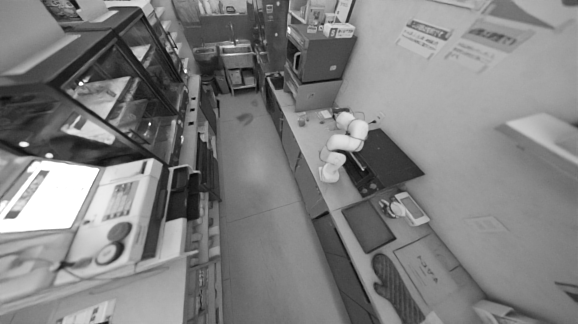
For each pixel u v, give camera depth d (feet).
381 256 2.584
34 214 1.623
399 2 2.641
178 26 7.078
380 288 2.325
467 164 2.263
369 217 3.042
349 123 2.387
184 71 5.690
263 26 5.516
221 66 9.123
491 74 1.863
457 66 2.131
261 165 6.610
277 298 4.052
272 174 6.358
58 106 2.404
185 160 3.638
